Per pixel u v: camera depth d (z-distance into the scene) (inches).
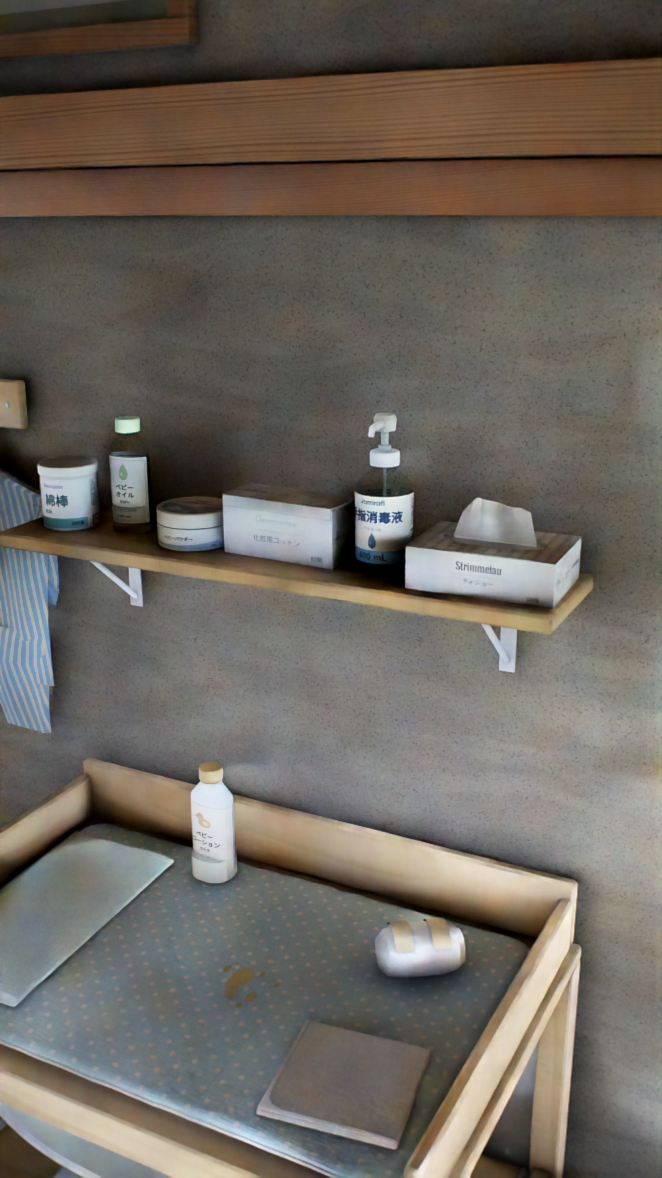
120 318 62.69
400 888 63.03
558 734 57.76
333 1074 49.36
